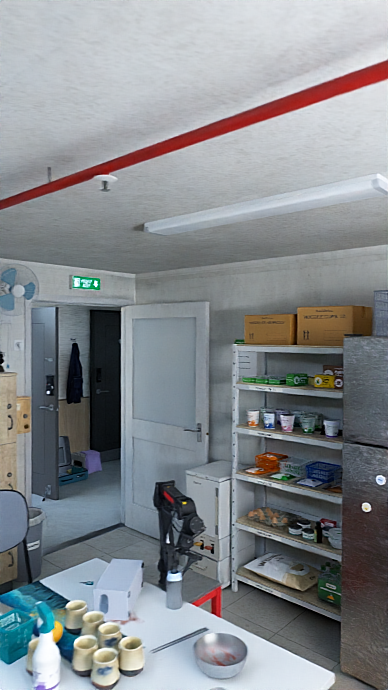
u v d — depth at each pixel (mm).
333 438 3056
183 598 2119
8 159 1629
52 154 1583
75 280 4207
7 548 2419
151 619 1853
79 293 4287
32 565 3653
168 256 3656
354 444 2557
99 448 6957
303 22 908
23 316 3908
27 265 3922
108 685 1464
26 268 3921
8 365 3780
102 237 2943
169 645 1692
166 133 1415
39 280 4005
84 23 913
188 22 910
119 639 1621
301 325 3175
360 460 2533
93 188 1952
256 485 3835
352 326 2954
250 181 1857
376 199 2097
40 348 5507
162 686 1500
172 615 1880
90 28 928
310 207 2051
